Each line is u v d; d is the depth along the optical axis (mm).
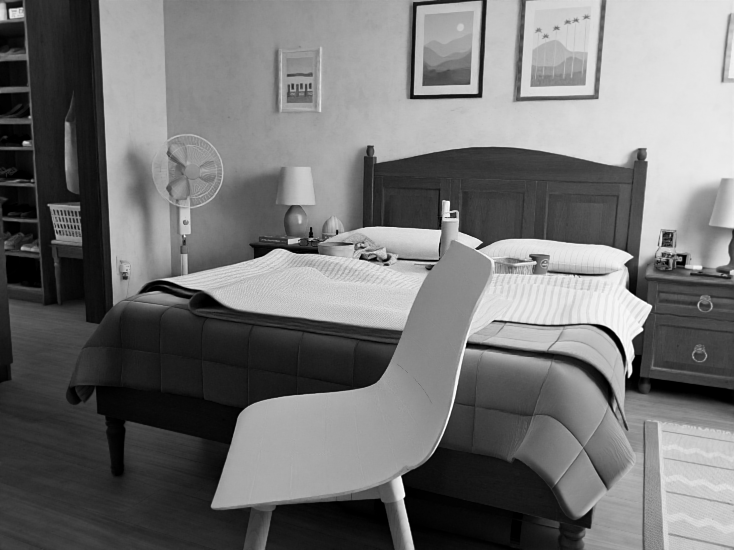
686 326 2766
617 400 1426
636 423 2573
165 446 2269
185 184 3735
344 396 1440
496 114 3370
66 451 2212
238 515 1835
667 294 2784
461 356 1004
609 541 1748
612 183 3136
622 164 3158
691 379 2788
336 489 1054
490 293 2167
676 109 3028
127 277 3985
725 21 2898
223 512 1849
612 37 3094
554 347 1500
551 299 2076
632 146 3128
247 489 1065
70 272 4566
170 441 2310
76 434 2351
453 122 3469
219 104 4061
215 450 2246
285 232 4000
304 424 1353
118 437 2030
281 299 1900
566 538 1475
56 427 2408
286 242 3539
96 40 3660
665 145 3069
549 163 3239
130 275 3965
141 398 1937
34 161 4236
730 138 2956
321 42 3715
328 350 1630
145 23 4003
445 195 3487
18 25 4231
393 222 3635
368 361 1584
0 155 4752
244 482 1094
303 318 1683
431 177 3502
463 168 3421
